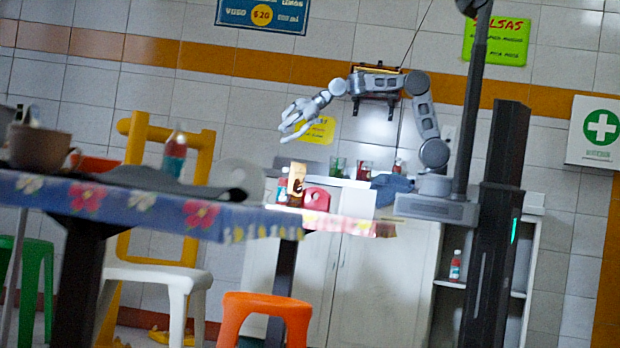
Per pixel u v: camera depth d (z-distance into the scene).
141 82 6.100
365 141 5.881
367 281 5.421
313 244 5.475
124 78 6.117
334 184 5.468
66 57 6.179
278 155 5.952
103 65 6.141
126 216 1.795
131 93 6.105
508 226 3.816
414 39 5.872
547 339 5.669
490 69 5.798
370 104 5.888
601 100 5.575
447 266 5.766
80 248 2.140
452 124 5.812
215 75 6.034
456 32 5.838
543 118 5.738
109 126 6.114
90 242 2.137
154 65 6.094
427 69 5.850
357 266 5.433
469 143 3.782
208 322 5.959
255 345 5.565
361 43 5.916
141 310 6.023
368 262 5.426
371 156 5.871
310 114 4.163
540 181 5.722
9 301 3.255
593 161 5.564
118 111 6.111
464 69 5.819
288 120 4.174
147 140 5.572
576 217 5.682
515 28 5.787
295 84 5.962
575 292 5.660
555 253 5.688
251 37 6.015
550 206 5.706
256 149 5.973
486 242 3.789
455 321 5.743
